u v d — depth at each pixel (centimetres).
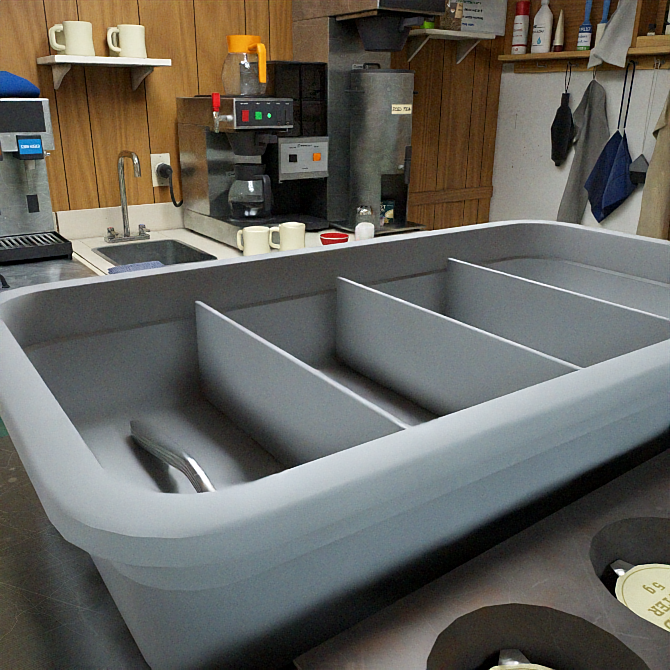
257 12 249.9
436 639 20.5
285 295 51.2
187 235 242.3
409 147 232.2
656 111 268.7
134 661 26.1
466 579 23.0
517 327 53.6
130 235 232.4
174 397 47.0
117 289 43.6
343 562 24.9
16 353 31.0
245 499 20.0
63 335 42.4
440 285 59.9
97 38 221.4
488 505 29.3
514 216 338.4
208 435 42.6
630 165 275.6
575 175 292.3
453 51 308.0
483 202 347.6
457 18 289.6
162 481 37.5
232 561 21.2
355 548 25.0
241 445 41.4
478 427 24.5
